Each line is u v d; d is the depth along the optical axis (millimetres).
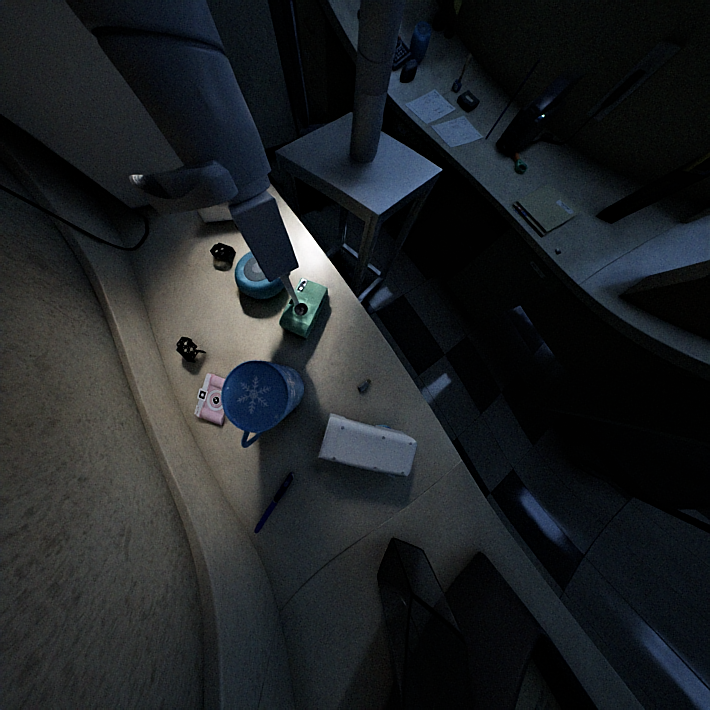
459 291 1282
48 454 166
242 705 196
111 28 82
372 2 287
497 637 227
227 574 211
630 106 755
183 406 303
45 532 153
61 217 296
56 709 145
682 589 1084
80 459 174
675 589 1081
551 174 789
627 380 941
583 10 775
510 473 1134
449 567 271
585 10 773
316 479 295
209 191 94
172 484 216
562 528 1082
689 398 808
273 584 250
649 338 606
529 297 834
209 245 380
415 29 883
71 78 280
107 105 295
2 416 164
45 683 144
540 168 795
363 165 480
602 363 1012
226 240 385
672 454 1057
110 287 283
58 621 148
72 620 151
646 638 1022
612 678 270
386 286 1387
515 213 710
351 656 243
